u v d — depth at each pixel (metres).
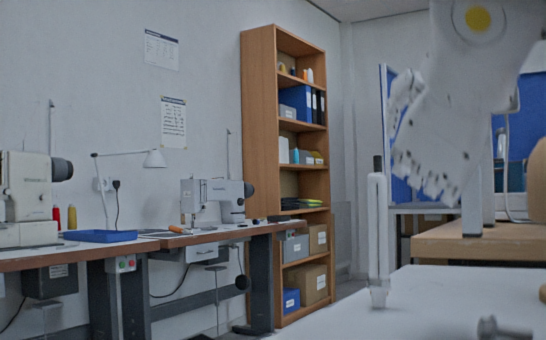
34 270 1.842
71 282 1.959
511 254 0.806
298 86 3.654
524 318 0.480
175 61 2.835
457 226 1.097
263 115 3.281
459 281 0.703
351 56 4.937
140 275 2.106
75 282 1.977
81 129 2.261
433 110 0.390
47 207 1.707
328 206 3.882
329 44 4.723
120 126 2.471
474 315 0.510
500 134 1.320
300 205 3.812
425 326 0.483
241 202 2.725
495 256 0.822
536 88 3.484
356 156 4.926
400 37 4.688
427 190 0.476
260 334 3.011
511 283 0.662
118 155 2.455
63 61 2.175
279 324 3.196
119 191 2.452
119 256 1.750
